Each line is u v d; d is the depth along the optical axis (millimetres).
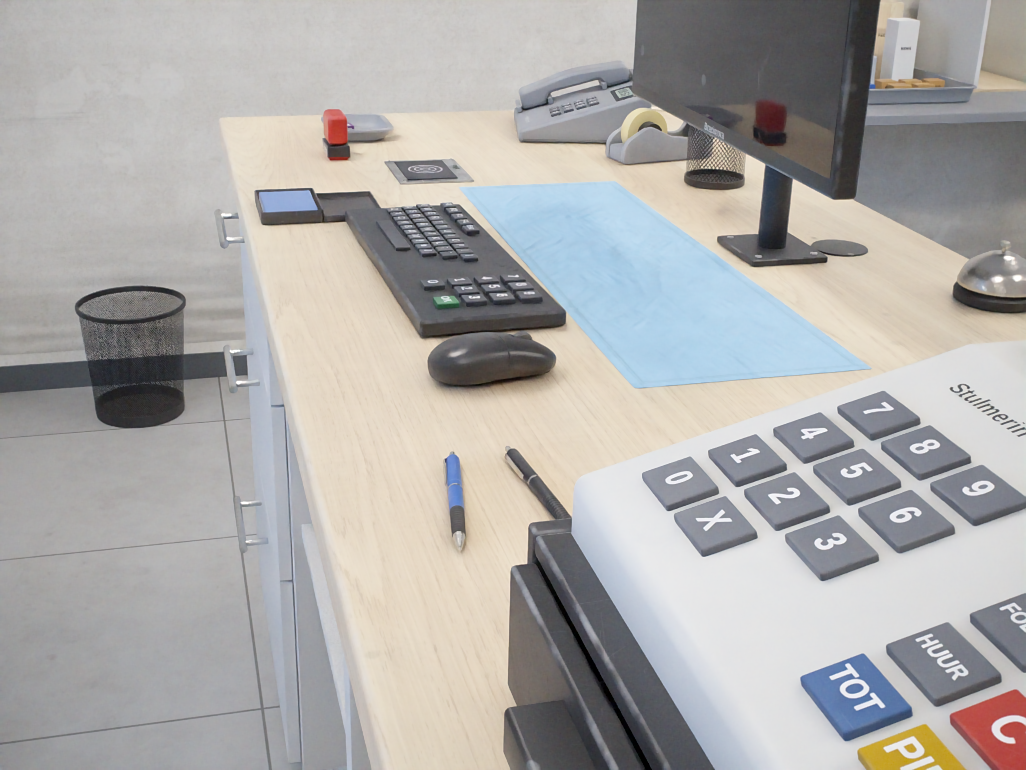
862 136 1138
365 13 3248
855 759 431
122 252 3316
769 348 1176
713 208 1638
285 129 2023
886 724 441
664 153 1870
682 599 529
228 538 2690
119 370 3326
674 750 491
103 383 3140
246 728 2116
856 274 1394
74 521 2741
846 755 433
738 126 1331
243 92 3245
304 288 1304
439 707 675
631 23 3431
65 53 3106
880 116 3026
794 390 1087
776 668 479
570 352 1157
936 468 566
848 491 564
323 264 1380
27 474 2937
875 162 3769
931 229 3902
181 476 2947
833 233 1543
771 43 1244
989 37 3616
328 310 1245
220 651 2315
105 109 3176
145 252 3331
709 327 1224
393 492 898
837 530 540
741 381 1103
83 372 3398
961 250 3957
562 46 3407
